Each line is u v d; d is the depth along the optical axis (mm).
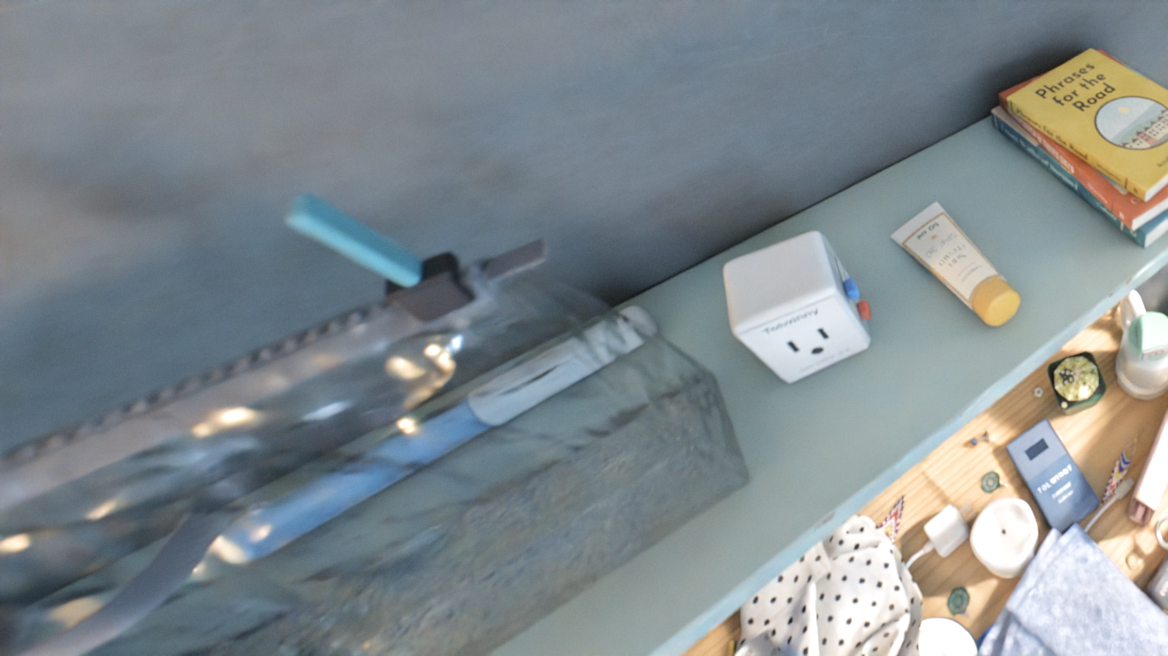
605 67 273
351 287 256
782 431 297
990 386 316
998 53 447
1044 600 599
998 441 743
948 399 310
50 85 176
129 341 219
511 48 245
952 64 421
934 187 420
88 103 182
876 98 392
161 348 226
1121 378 778
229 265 225
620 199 314
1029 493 700
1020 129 439
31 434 216
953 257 351
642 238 336
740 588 251
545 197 288
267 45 200
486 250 284
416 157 245
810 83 351
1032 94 426
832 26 340
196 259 218
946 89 431
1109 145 388
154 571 141
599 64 271
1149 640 577
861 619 594
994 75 458
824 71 353
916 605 607
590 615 243
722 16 295
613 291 343
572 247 311
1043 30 467
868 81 379
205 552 151
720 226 367
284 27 200
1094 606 593
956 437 745
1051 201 412
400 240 258
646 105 295
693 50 295
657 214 333
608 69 274
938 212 393
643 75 286
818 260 291
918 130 436
